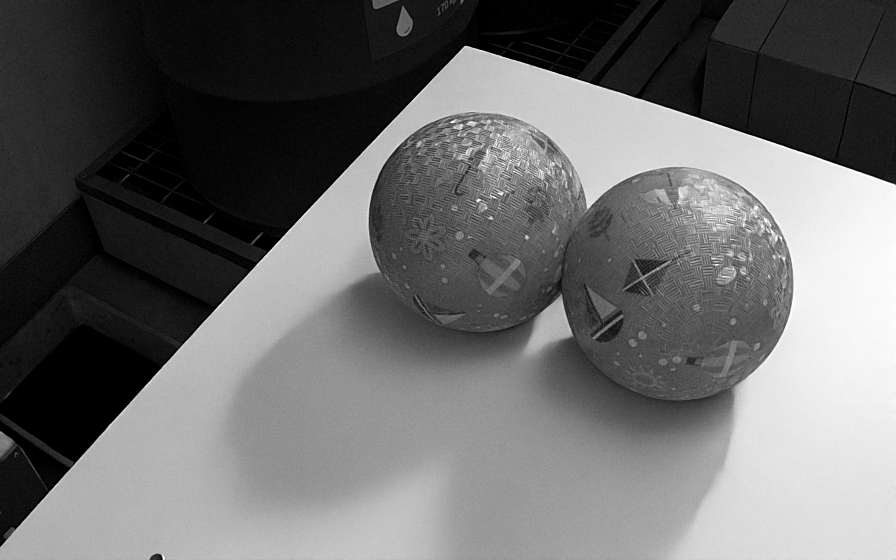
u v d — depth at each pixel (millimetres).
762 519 778
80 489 836
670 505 793
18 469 1148
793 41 2139
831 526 768
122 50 2034
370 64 1604
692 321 742
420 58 1644
